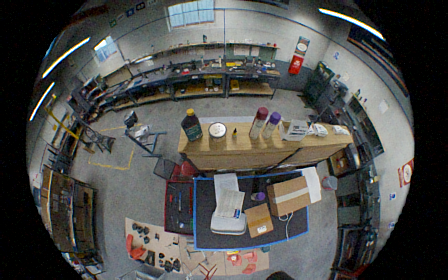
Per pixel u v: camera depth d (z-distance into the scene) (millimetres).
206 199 901
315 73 2325
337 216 1337
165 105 3146
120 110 3284
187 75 2376
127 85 2632
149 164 2231
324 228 1297
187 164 1836
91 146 2517
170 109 3039
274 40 1959
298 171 982
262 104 3031
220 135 645
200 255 1331
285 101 3125
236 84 3175
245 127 761
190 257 1281
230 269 1158
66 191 820
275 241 667
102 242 1026
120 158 2299
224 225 781
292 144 685
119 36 1320
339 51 1220
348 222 920
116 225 1429
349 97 1487
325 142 680
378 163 691
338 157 1841
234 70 2402
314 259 928
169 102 3203
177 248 1382
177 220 1027
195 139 702
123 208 1680
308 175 1254
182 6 1222
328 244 1028
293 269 938
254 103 3050
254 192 916
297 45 1909
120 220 1518
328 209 1506
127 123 1528
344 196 1392
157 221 1638
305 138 705
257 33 1864
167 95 3057
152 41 1848
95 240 959
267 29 1716
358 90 1075
